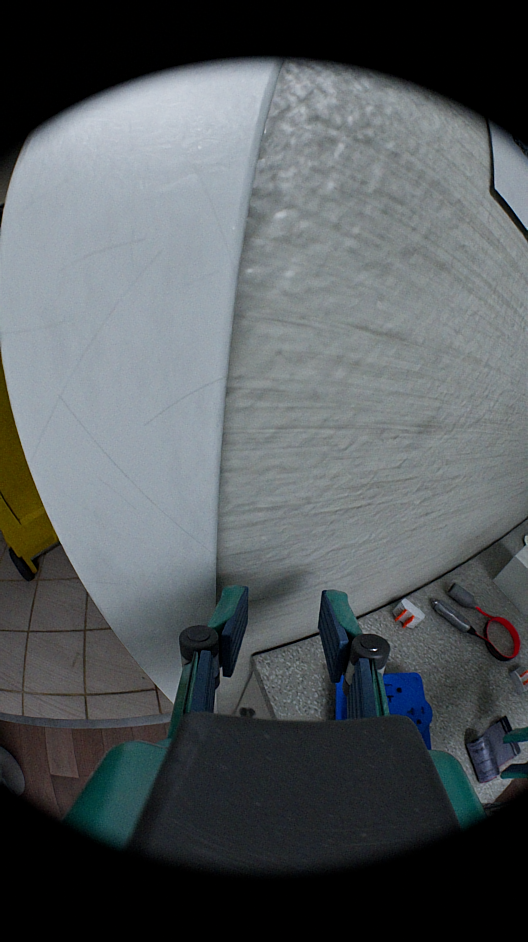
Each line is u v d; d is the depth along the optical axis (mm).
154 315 60
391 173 60
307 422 116
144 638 147
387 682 208
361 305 93
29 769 309
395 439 144
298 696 228
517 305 120
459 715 194
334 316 92
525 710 171
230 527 136
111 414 70
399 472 164
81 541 89
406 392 127
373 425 132
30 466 67
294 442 120
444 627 309
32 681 634
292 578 192
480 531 361
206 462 91
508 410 184
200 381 75
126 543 98
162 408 75
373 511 179
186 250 53
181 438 83
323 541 176
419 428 147
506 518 420
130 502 88
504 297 112
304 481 136
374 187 64
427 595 359
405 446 152
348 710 69
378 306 95
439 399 140
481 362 136
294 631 271
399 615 311
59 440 67
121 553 100
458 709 201
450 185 65
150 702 744
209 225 51
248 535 145
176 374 71
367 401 121
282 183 58
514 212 76
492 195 68
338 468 140
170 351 67
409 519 210
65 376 59
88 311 52
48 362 55
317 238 73
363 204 68
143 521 95
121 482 83
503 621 301
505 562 430
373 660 75
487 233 84
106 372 63
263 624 227
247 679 355
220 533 136
